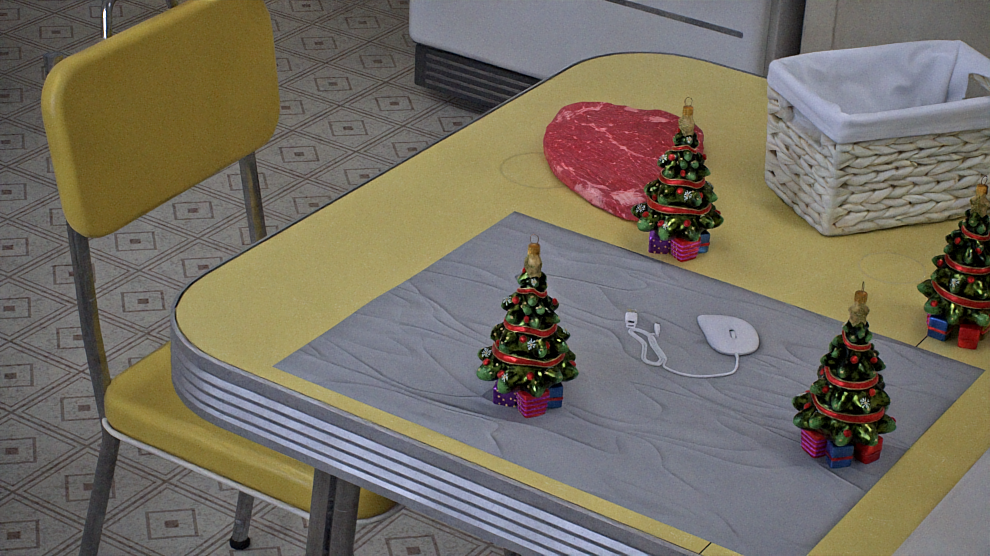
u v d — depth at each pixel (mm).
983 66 2340
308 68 4540
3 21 4687
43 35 4629
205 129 2590
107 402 2537
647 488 1852
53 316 3593
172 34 2515
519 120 2500
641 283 2170
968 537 1774
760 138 2487
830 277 2201
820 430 1884
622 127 2451
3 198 3957
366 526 3113
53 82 2373
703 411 1963
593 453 1895
